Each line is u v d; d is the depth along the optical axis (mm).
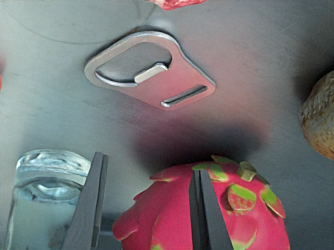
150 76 231
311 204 333
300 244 393
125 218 288
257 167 298
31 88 254
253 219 251
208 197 156
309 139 229
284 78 228
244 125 263
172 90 239
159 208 270
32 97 261
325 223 356
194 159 298
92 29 214
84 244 134
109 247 396
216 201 155
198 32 209
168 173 285
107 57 222
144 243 268
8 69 243
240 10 196
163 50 220
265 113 252
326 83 216
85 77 242
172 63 222
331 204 330
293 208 340
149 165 310
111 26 211
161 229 260
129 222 283
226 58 221
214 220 147
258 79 230
